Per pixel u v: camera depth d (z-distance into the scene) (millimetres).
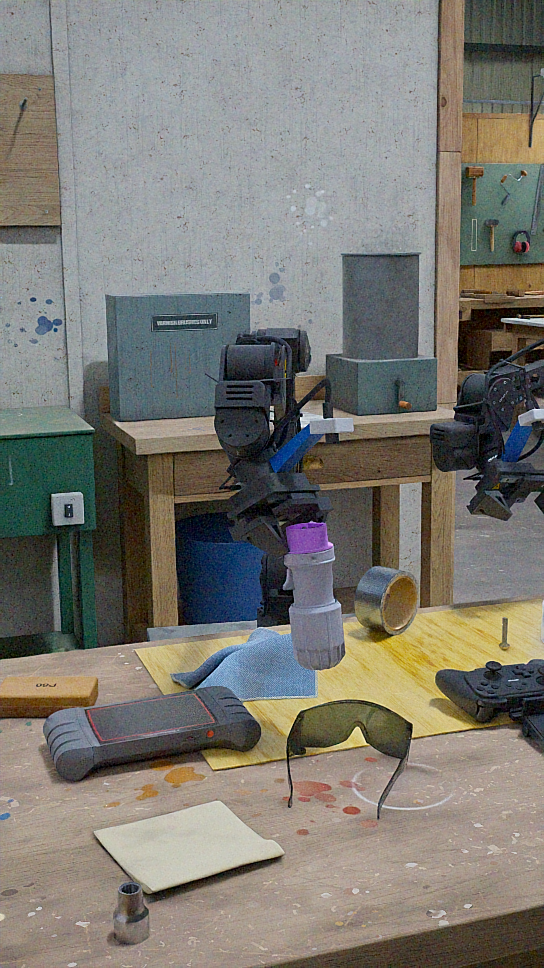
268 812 1202
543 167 10300
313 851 1124
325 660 1320
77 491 3081
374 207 3767
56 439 3037
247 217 3639
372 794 1237
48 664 1630
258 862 1106
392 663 1607
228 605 3394
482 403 1801
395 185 3776
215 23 3496
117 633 3762
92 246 3504
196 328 3406
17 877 1085
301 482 1360
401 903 1035
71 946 978
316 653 1319
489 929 1017
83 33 3381
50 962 957
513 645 1671
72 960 959
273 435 1340
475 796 1230
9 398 3511
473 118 10039
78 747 1272
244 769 1300
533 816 1186
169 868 1084
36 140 3370
